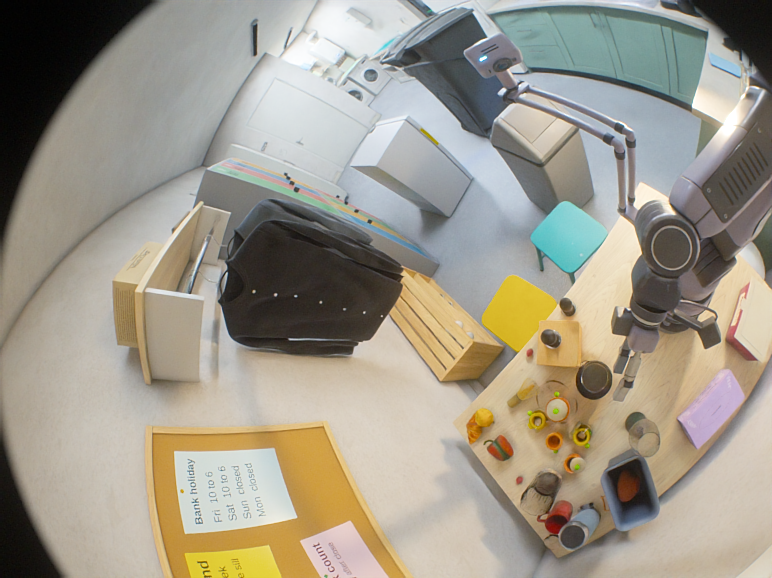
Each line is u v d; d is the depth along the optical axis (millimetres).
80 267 269
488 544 643
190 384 498
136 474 226
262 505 405
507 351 1564
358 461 691
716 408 296
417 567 479
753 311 213
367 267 826
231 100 1677
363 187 3088
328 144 3236
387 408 972
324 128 2978
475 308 1756
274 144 2692
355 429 790
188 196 1263
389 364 1243
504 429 788
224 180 763
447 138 2102
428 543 563
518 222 1566
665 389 457
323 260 686
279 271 622
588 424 605
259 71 1589
